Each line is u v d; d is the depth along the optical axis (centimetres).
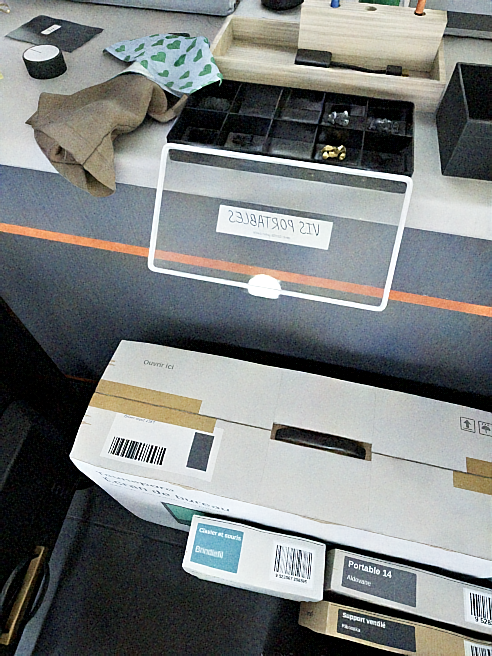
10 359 74.3
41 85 54.6
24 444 75.3
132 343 72.0
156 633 95.8
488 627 61.7
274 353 80.3
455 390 76.8
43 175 55.2
